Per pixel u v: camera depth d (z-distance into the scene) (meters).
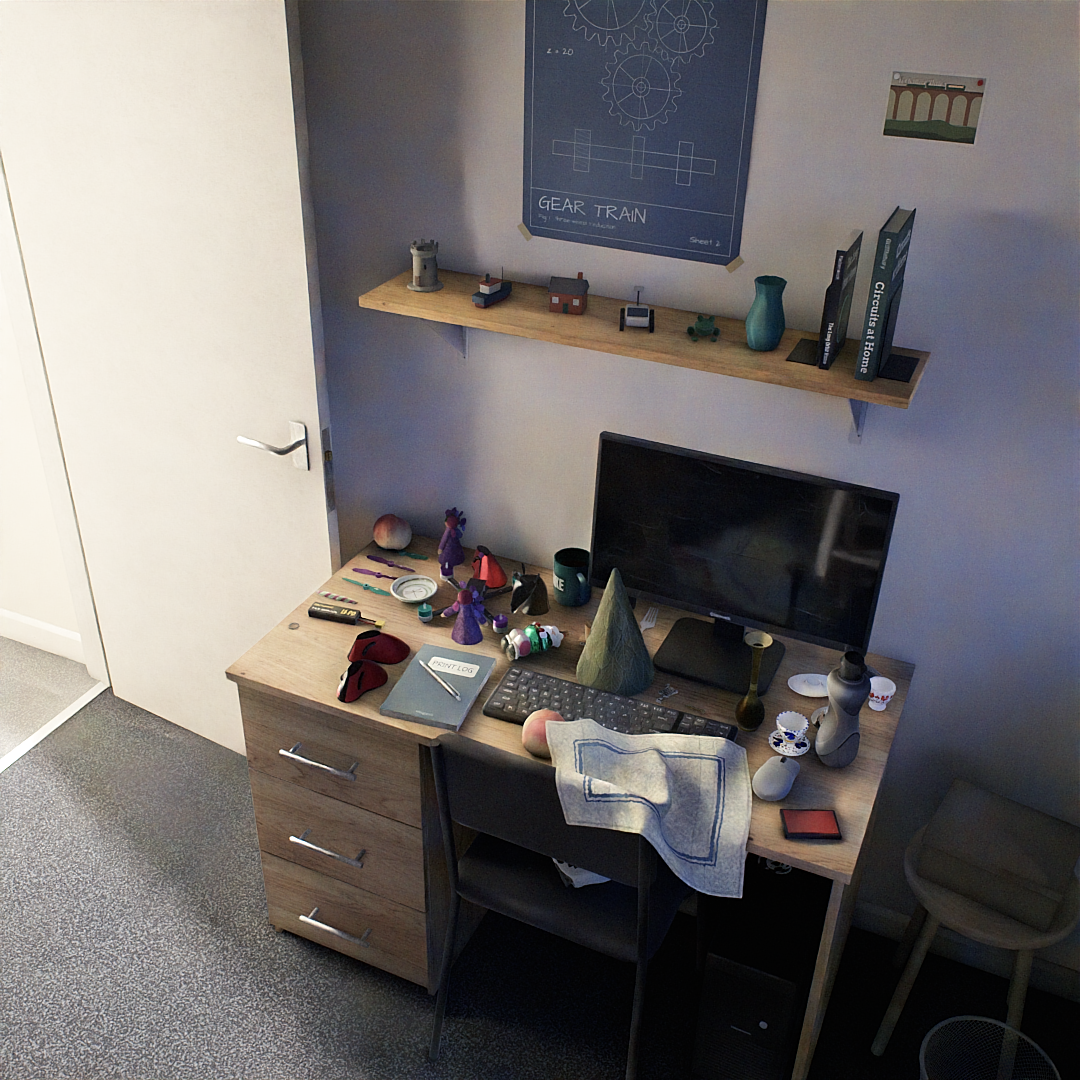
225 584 2.816
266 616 2.789
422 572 2.530
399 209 2.313
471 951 2.589
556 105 2.081
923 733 2.373
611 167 2.092
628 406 2.305
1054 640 2.162
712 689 2.205
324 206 2.382
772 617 2.158
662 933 2.083
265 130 2.149
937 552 2.178
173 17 2.143
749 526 2.103
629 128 2.046
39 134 2.459
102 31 2.245
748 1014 2.187
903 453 2.116
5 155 2.543
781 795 1.936
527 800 1.928
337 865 2.386
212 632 2.931
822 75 1.879
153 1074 2.318
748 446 2.237
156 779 3.032
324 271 2.456
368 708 2.136
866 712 2.157
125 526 2.922
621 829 1.828
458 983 2.517
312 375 2.362
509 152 2.161
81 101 2.355
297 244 2.230
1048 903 2.065
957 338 1.982
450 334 2.333
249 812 2.938
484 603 2.434
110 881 2.737
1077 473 2.004
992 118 1.806
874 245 1.968
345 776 2.176
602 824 1.850
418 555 2.579
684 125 2.004
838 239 1.988
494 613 2.404
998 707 2.275
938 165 1.869
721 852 1.877
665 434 2.300
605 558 2.256
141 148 2.328
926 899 2.161
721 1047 2.262
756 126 1.958
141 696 3.237
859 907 2.641
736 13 1.888
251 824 2.903
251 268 2.319
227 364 2.475
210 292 2.407
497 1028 2.424
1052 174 1.808
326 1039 2.394
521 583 2.351
